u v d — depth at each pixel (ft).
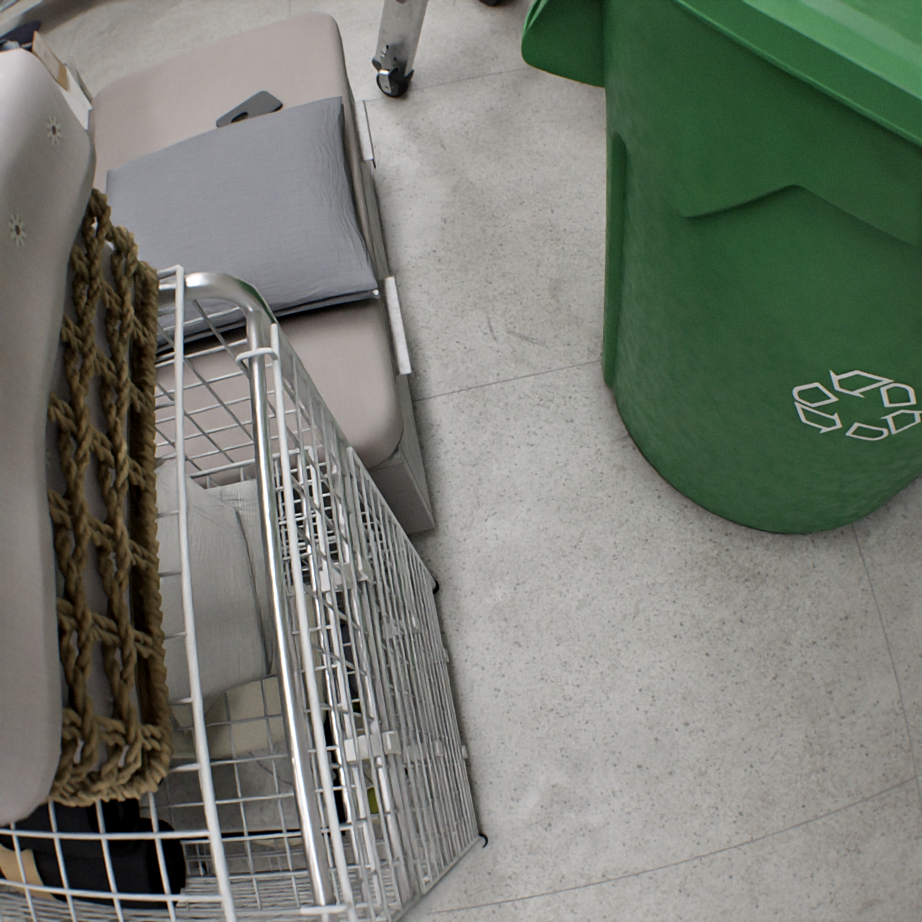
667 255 2.327
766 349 2.212
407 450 3.084
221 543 1.868
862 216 1.445
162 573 1.090
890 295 1.670
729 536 3.597
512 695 3.442
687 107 1.637
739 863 2.997
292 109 2.949
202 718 1.005
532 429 3.939
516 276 4.319
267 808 2.204
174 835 0.937
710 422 2.865
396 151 4.840
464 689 3.479
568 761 3.294
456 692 3.478
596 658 3.459
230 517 1.891
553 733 3.352
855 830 2.955
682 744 3.255
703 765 3.203
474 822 2.848
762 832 3.038
